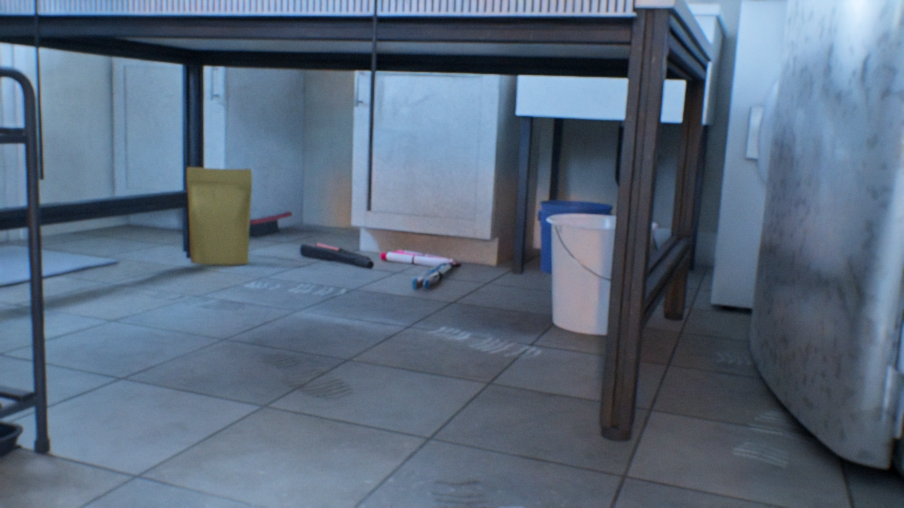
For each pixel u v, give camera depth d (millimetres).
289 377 1537
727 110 2955
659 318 2162
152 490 1061
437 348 1779
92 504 1017
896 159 1098
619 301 1270
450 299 2266
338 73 3484
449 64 2282
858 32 1187
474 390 1515
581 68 2153
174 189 3174
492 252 2824
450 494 1092
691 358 1798
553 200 2838
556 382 1586
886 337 1128
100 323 1846
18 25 1625
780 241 1488
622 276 1263
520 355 1758
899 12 1086
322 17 1384
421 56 2296
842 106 1227
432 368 1635
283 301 2145
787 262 1430
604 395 1300
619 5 1170
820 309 1266
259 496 1059
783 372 1411
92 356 1605
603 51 1933
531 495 1100
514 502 1078
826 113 1285
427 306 2168
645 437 1326
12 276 2230
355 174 2879
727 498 1120
